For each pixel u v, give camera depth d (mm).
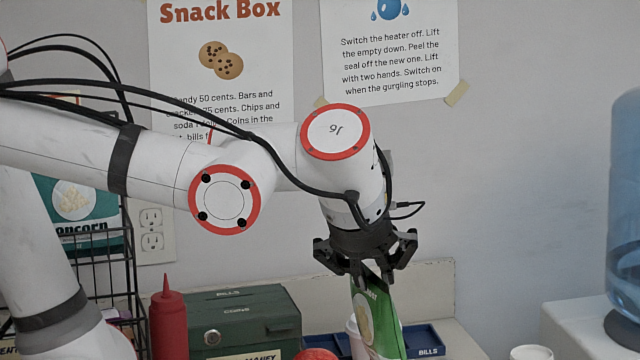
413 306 2426
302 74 2288
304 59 2282
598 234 2500
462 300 2475
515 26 2349
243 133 1672
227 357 2207
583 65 2398
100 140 1629
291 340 2224
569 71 2395
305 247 2377
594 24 2381
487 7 2328
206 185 1605
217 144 1715
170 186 1621
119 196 2276
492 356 2521
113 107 2232
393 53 2312
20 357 1895
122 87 1598
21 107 1650
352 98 2318
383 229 1802
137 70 2224
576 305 2346
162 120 2255
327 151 1672
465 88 2359
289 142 1698
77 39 2188
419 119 2357
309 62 2285
